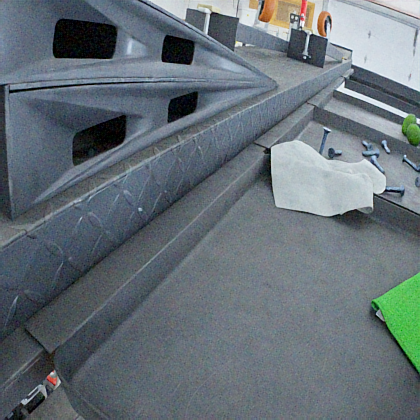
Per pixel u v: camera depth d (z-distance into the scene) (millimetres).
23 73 256
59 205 317
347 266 527
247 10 8962
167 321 386
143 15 377
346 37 8007
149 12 385
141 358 339
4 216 286
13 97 253
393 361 371
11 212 280
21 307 290
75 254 348
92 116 350
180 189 534
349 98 1744
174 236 449
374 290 485
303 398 324
